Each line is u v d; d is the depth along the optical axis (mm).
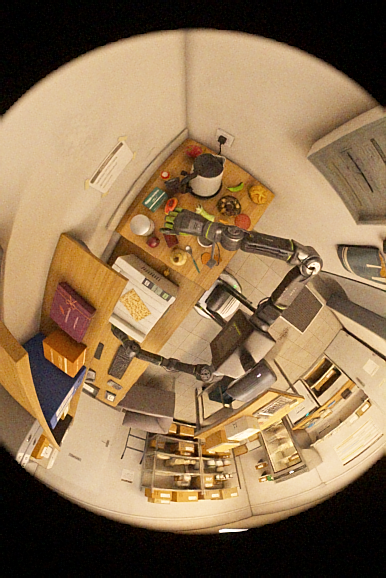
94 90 94
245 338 628
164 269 956
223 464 1610
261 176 661
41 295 412
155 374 2050
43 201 235
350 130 98
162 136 481
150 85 178
